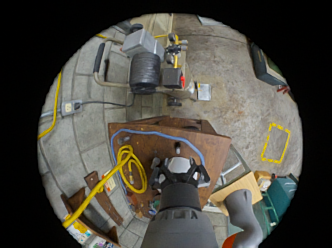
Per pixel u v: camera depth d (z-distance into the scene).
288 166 0.733
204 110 1.074
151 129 0.387
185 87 0.565
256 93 0.728
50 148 0.164
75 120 0.281
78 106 0.227
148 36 0.204
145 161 0.463
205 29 0.536
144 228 0.784
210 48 0.697
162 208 0.124
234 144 1.081
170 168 0.318
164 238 0.065
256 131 0.902
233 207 0.424
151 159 0.445
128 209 0.802
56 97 0.132
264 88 0.640
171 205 0.118
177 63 0.372
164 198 0.137
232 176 1.239
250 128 0.927
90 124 0.375
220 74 0.826
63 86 0.156
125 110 0.616
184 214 0.097
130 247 0.519
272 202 0.661
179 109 1.172
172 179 0.186
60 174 0.214
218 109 1.009
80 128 0.319
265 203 0.818
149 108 0.929
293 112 0.469
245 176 0.444
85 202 0.141
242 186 0.471
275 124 0.729
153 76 0.336
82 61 0.178
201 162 0.366
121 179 0.621
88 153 0.389
